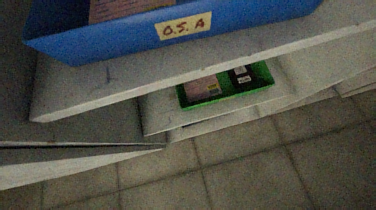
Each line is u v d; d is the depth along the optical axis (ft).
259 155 2.160
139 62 0.426
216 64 0.395
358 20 0.390
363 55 0.686
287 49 0.413
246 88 1.240
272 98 1.196
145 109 1.293
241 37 0.414
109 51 0.402
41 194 2.330
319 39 0.406
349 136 2.103
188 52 0.418
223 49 0.408
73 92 0.418
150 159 2.321
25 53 0.462
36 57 0.495
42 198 2.307
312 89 1.031
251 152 2.187
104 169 2.350
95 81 0.422
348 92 1.901
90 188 2.277
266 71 1.169
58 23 0.432
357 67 0.724
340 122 2.180
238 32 0.421
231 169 2.142
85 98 0.406
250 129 2.299
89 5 0.527
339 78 0.827
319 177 1.982
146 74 0.409
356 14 0.397
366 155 2.000
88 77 0.429
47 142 0.455
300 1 0.349
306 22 0.406
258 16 0.374
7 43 0.417
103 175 2.321
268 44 0.397
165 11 0.312
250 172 2.100
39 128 0.441
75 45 0.357
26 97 0.429
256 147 2.202
